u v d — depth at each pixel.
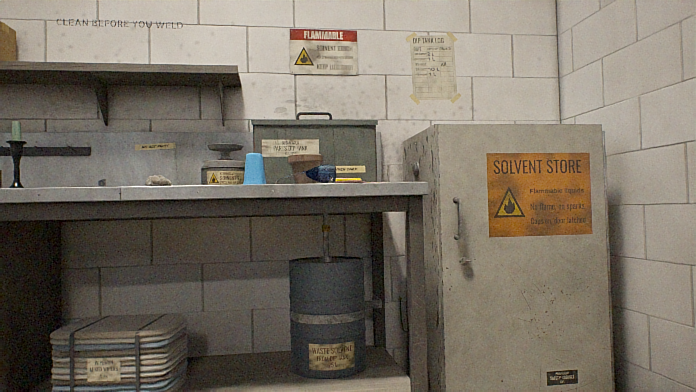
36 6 2.062
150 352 1.565
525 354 1.793
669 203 1.744
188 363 1.971
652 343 1.835
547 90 2.382
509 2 2.369
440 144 1.773
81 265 2.054
